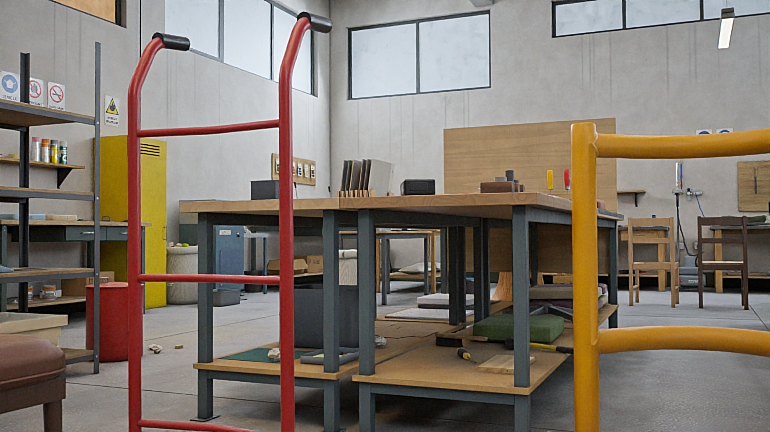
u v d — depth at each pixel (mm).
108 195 7052
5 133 6239
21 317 3588
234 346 4706
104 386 3483
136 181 1439
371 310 2577
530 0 10603
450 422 2763
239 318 6310
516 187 2528
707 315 6314
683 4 9897
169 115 8201
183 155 8415
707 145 2394
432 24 11299
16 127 3989
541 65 10519
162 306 7378
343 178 3158
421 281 11156
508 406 3013
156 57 8018
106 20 7448
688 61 9755
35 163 6285
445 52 11206
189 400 3162
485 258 4047
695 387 3364
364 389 2563
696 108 9703
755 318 6069
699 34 9710
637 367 3877
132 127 1438
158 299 7324
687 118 9743
